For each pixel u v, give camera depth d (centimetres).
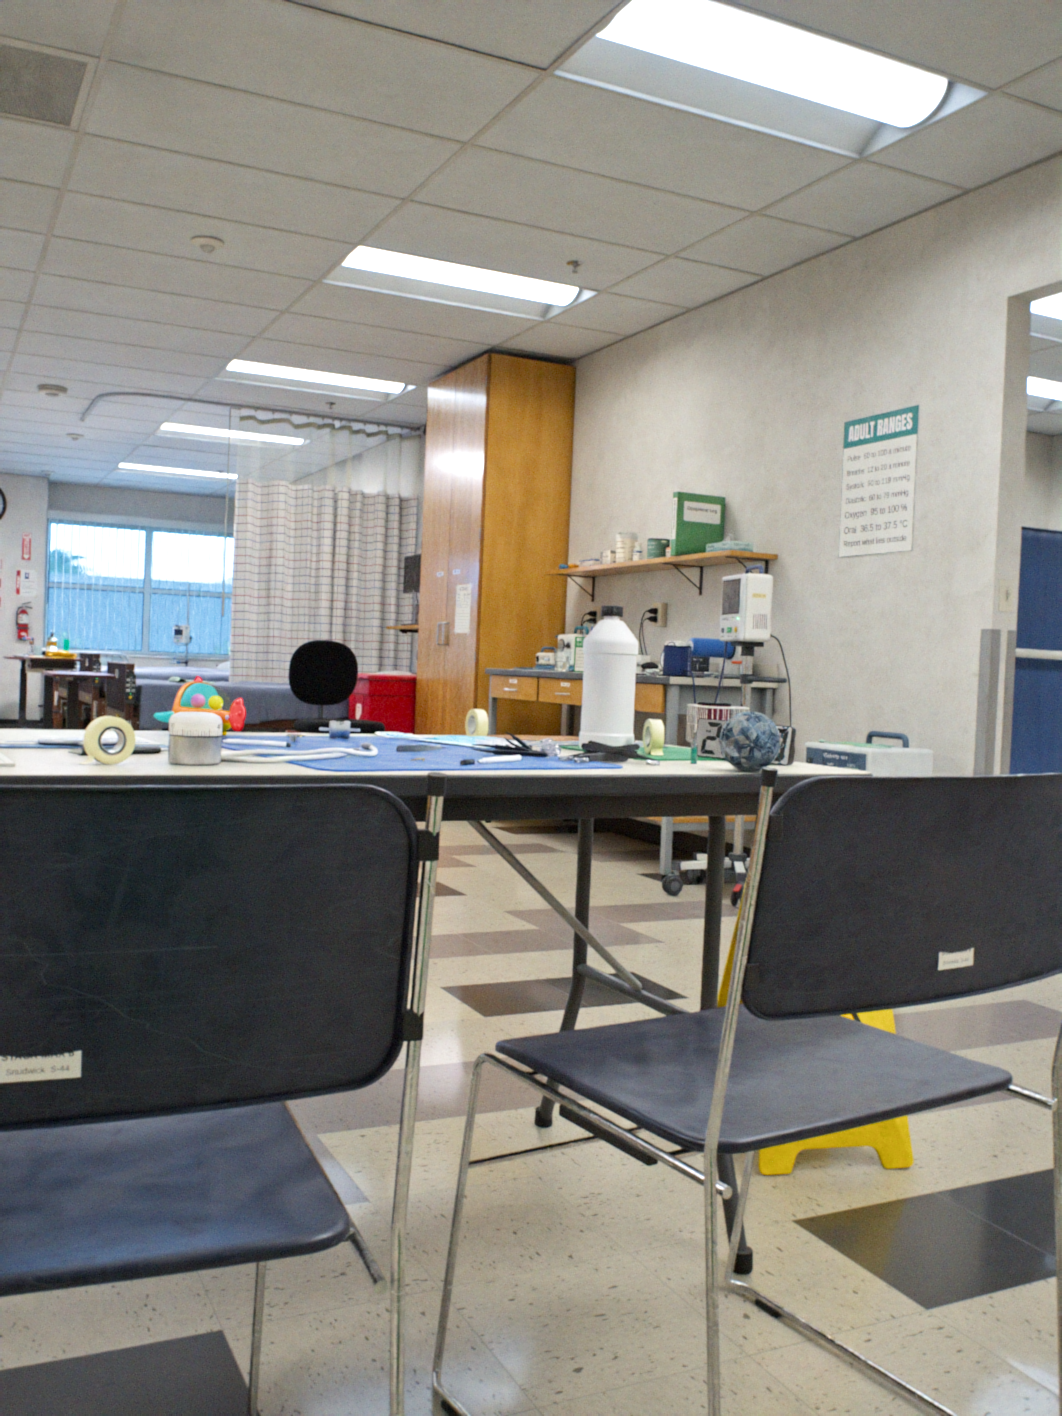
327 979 83.5
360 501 937.3
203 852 77.6
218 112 412.5
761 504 562.9
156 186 480.8
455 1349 158.0
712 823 189.6
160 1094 79.4
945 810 111.9
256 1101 82.2
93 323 688.0
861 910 109.6
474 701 708.5
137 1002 77.6
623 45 372.5
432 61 371.7
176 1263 86.3
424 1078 262.0
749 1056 141.3
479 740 202.7
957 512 455.2
